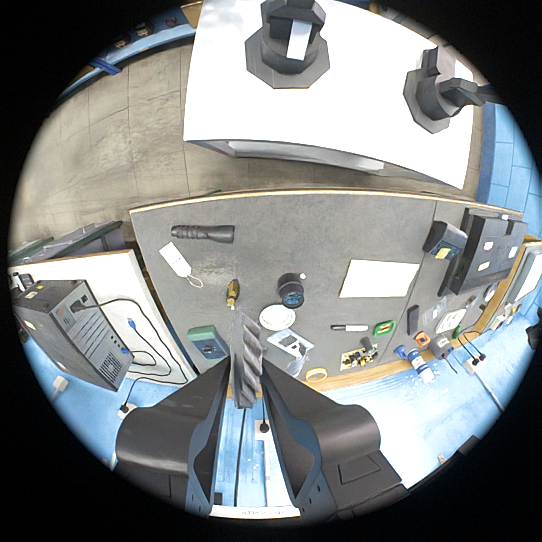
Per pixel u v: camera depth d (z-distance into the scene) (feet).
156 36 1.556
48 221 3.166
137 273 1.337
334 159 2.989
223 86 1.043
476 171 3.496
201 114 1.129
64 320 0.967
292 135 1.268
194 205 1.174
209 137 1.222
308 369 2.154
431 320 2.005
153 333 1.621
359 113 1.192
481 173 3.452
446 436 1.160
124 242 3.820
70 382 1.684
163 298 1.501
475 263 1.357
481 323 2.322
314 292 1.570
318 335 1.838
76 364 1.092
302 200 1.219
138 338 1.660
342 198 1.227
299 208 1.242
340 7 0.686
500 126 2.256
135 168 3.111
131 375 2.088
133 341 1.686
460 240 1.252
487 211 1.262
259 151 2.861
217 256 1.357
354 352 2.058
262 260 1.398
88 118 2.311
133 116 2.588
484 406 1.233
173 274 1.398
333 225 1.313
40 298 0.911
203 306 1.562
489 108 2.333
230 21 0.750
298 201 1.220
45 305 0.814
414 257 1.499
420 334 2.056
